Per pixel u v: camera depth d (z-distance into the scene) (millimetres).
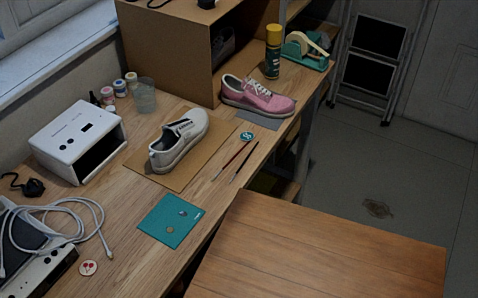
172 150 1086
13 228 907
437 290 706
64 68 1210
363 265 747
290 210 838
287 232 800
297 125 2412
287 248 775
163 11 1156
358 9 2345
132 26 1253
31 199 1050
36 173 1116
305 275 734
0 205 950
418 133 2540
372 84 2454
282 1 1534
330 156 2400
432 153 2415
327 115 2659
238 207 844
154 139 1208
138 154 1165
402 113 2629
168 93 1369
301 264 750
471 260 1895
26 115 1144
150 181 1099
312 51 2094
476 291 1778
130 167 1129
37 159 1118
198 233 984
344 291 711
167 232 983
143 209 1033
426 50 2280
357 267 744
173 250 950
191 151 1174
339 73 2560
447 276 1840
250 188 1909
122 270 911
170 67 1282
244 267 746
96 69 1332
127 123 1264
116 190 1076
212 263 752
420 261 750
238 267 746
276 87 1393
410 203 2152
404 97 2548
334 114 2666
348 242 783
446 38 2173
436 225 2048
